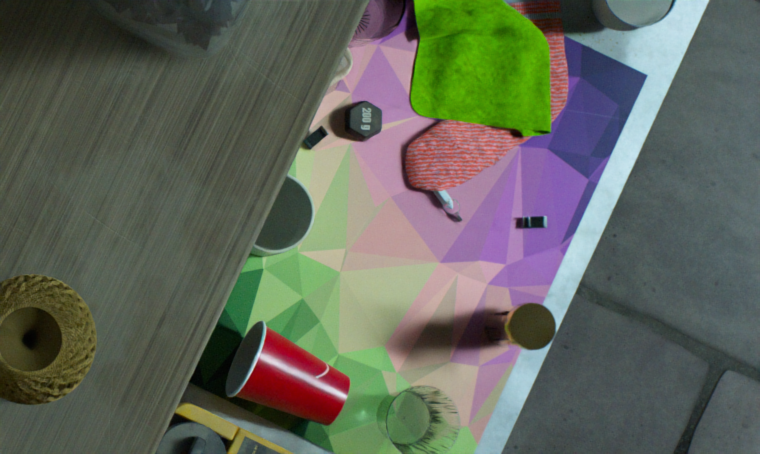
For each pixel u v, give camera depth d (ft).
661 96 5.718
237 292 5.656
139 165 3.227
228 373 5.609
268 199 3.222
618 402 8.413
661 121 8.526
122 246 3.215
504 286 5.657
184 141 3.231
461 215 5.676
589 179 5.685
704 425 8.402
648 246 8.477
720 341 8.440
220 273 3.211
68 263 3.213
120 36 3.247
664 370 8.426
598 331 8.442
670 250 8.476
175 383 3.195
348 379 5.488
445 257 5.665
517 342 5.280
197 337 3.201
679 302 8.455
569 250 5.677
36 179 3.226
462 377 5.633
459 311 5.650
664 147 8.516
